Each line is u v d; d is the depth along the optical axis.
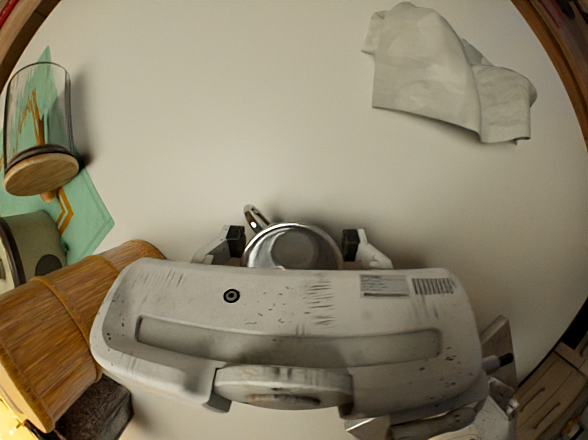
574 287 0.224
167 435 0.272
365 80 0.197
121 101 0.201
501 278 0.221
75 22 0.180
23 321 0.059
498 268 0.219
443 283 0.111
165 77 0.198
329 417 0.250
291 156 0.208
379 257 0.139
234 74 0.198
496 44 0.181
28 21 0.159
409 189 0.210
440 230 0.214
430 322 0.093
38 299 0.078
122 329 0.083
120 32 0.188
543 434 0.307
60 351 0.073
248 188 0.212
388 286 0.111
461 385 0.066
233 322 0.096
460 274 0.220
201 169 0.211
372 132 0.204
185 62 0.196
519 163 0.202
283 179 0.211
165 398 0.080
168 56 0.195
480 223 0.212
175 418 0.261
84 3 0.174
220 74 0.198
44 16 0.190
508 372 0.225
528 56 0.178
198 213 0.216
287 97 0.201
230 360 0.083
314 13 0.187
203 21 0.189
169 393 0.064
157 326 0.092
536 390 0.536
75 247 0.224
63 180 0.197
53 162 0.151
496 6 0.169
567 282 0.222
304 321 0.097
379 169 0.208
